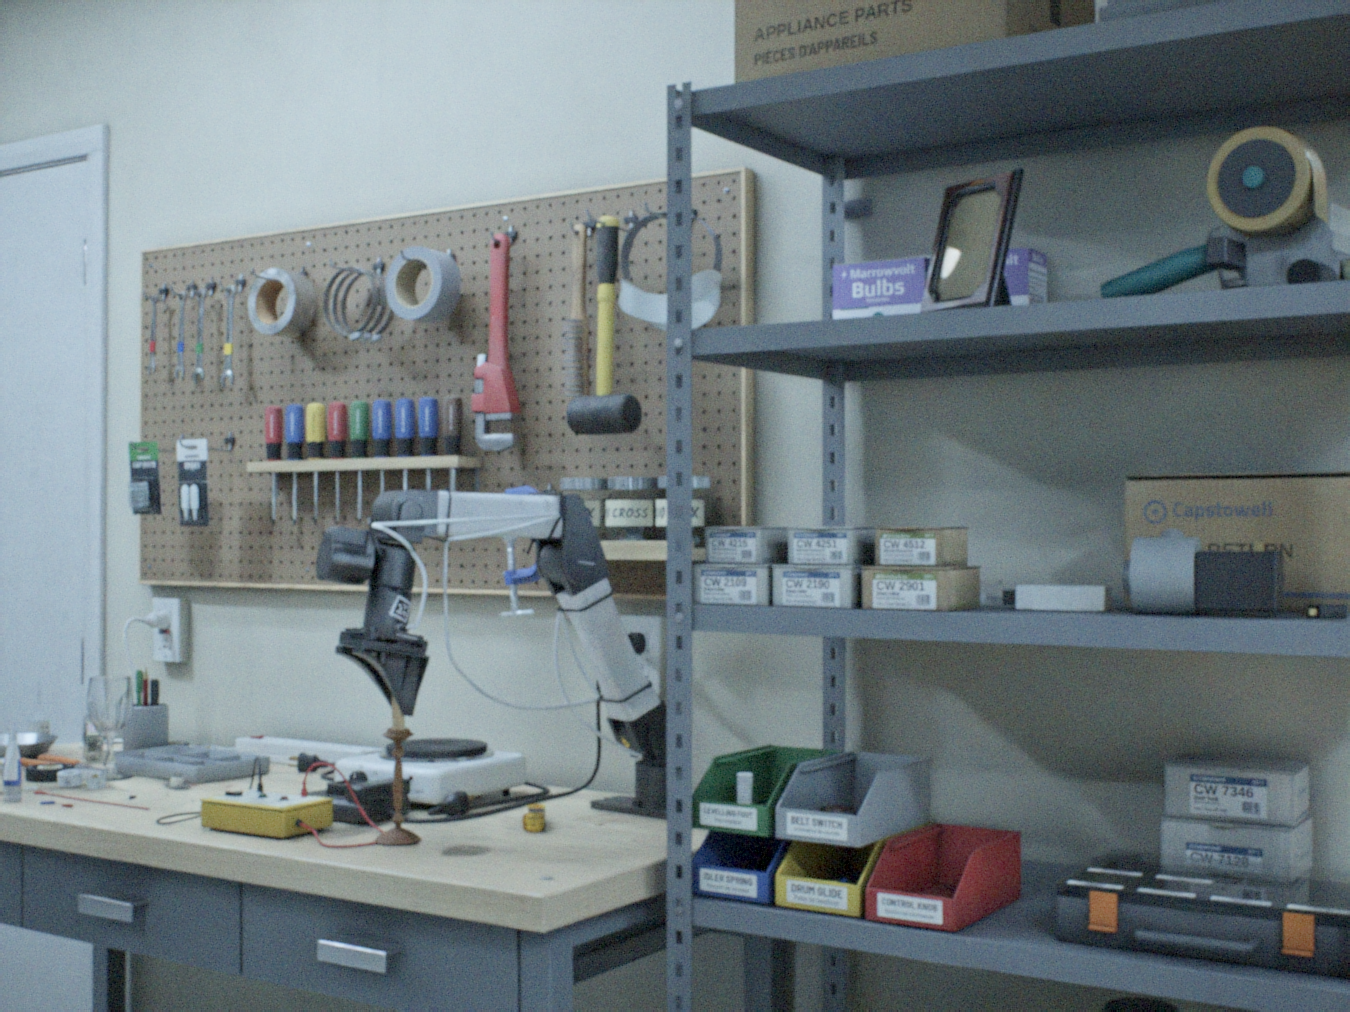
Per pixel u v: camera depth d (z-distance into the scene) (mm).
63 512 3234
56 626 3241
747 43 2013
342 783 2310
